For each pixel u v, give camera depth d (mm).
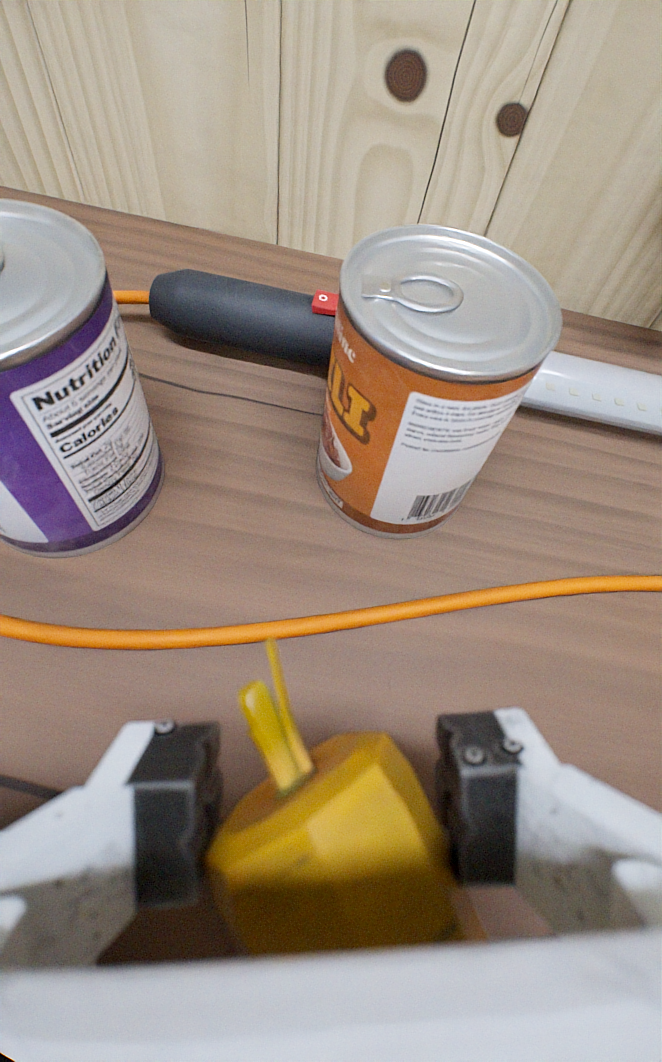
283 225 341
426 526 231
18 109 304
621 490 272
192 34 262
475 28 244
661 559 250
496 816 72
